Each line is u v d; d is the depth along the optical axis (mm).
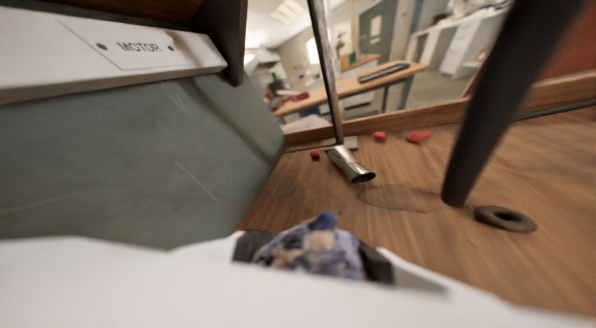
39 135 78
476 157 50
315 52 4613
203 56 145
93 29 82
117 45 90
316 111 1980
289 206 194
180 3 124
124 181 106
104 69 86
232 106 206
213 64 156
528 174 120
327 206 170
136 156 112
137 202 112
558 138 134
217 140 180
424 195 138
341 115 2486
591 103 132
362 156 223
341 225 145
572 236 85
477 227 105
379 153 213
